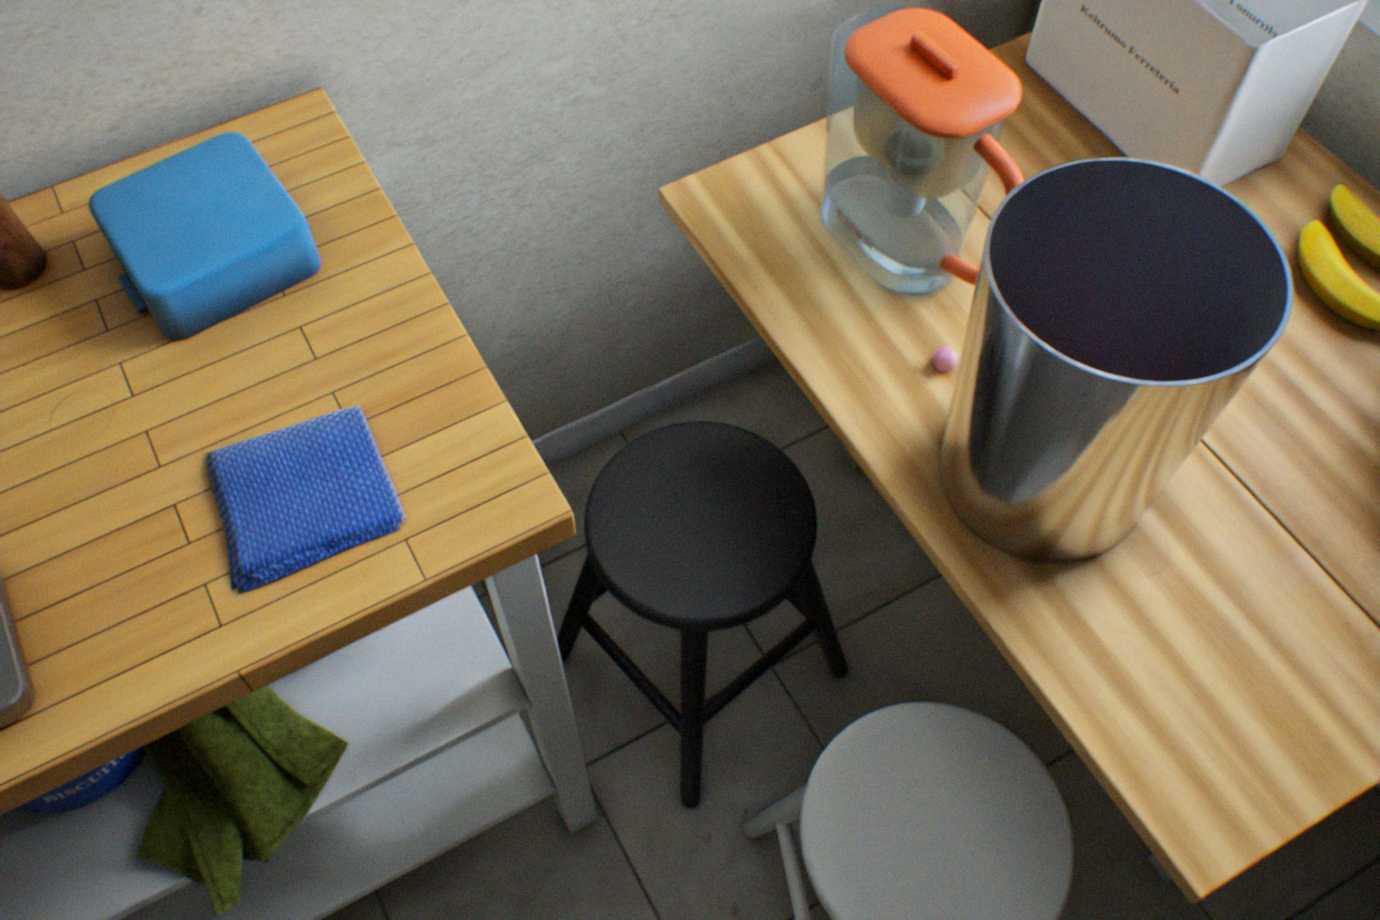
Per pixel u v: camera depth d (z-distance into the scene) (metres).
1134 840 1.720
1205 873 0.968
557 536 0.999
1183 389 0.860
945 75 1.098
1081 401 0.894
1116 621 1.085
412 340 1.084
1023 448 0.982
